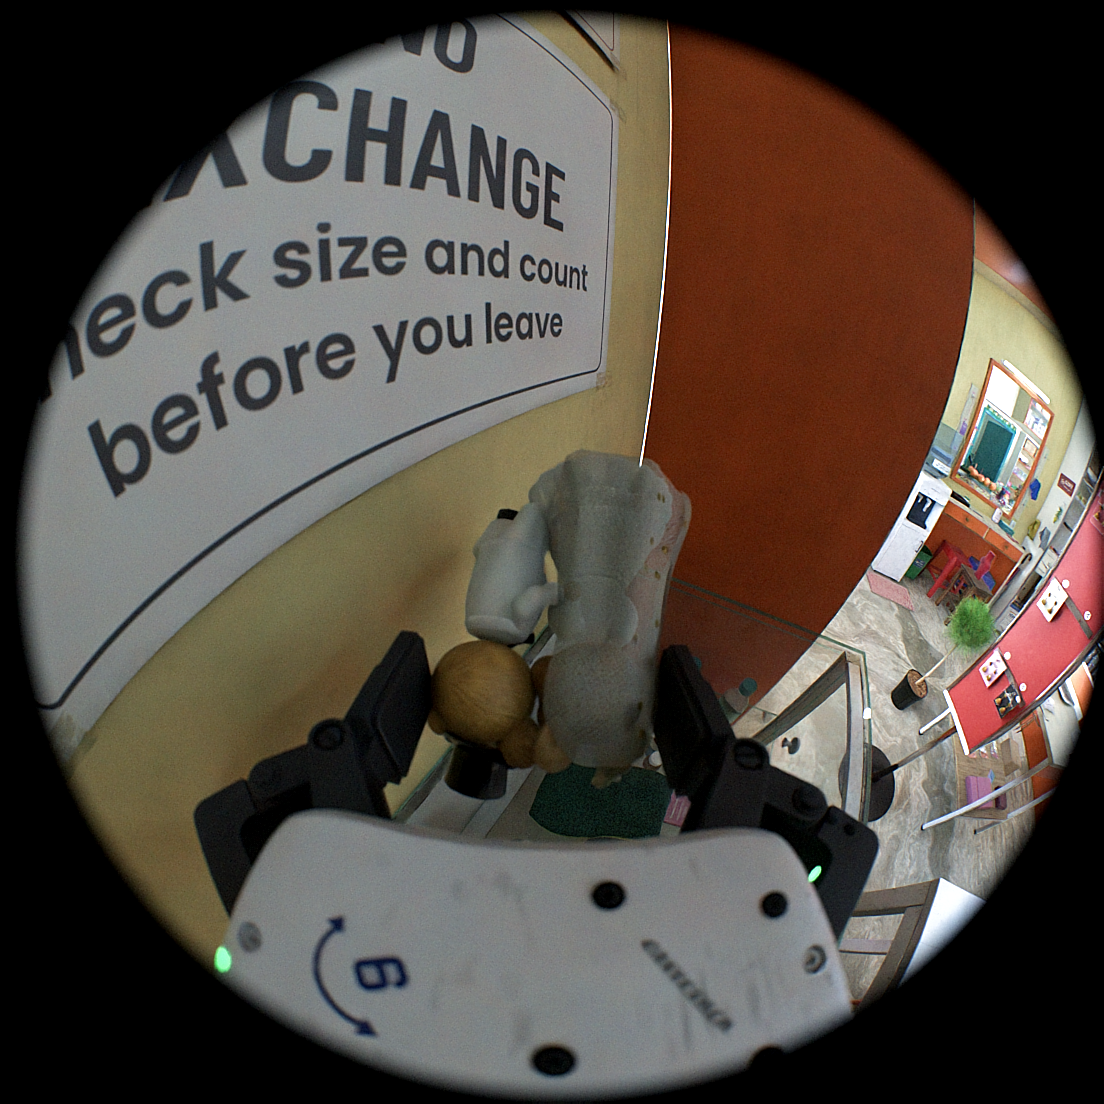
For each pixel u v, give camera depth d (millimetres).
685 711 80
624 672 90
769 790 57
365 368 101
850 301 234
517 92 54
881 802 718
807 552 469
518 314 160
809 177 147
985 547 1338
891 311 204
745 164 178
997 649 361
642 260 277
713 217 258
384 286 88
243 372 60
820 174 134
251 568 89
